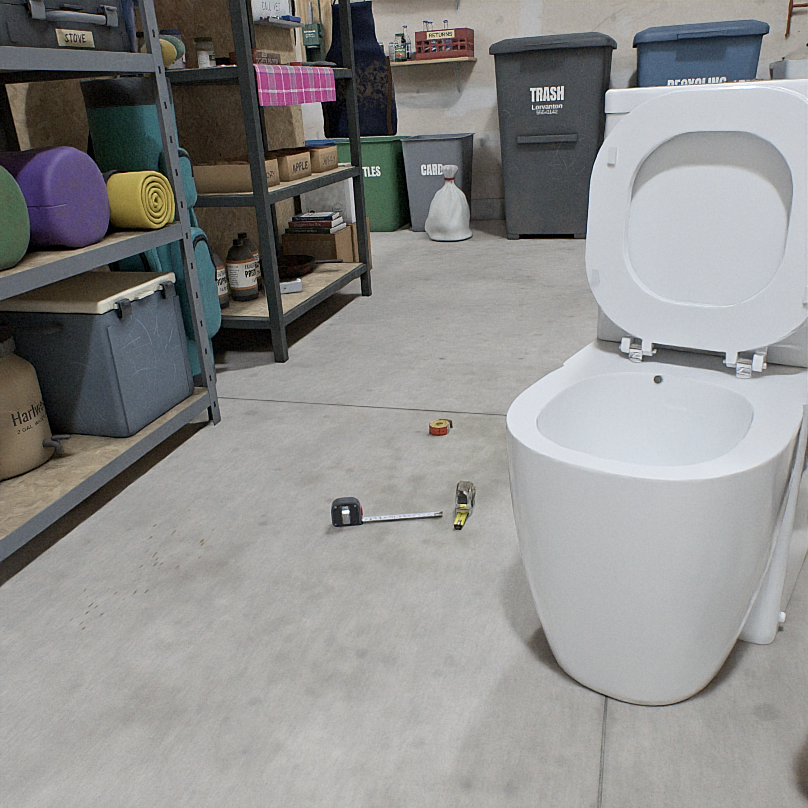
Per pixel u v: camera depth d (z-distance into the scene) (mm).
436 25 4718
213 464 1847
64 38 1510
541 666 1139
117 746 1042
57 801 964
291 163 2668
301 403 2186
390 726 1048
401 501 1626
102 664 1199
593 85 3891
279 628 1257
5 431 1572
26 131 2021
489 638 1204
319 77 2665
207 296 2206
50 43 1477
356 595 1328
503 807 919
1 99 1912
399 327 2845
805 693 1060
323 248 3399
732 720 1023
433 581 1353
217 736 1049
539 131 4065
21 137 2006
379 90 3024
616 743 999
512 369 2350
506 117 4086
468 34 4525
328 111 3116
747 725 1014
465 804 926
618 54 4495
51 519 1496
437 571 1381
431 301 3173
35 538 1570
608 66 4156
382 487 1689
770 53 4277
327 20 4873
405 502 1621
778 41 4245
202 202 2399
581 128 3995
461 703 1080
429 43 4557
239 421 2088
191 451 1924
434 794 942
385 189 4725
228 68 2211
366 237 3232
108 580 1414
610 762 971
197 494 1708
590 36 3787
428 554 1433
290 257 3253
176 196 1837
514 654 1167
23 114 2008
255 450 1908
